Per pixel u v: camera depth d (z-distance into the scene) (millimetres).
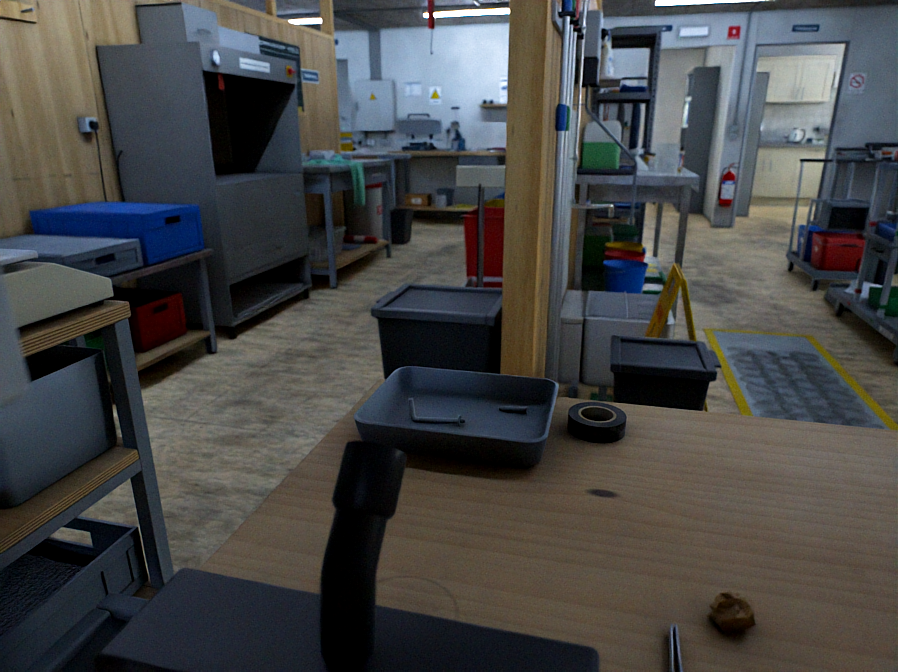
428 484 565
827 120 9196
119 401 942
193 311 3422
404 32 7493
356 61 7748
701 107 8086
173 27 3279
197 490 1983
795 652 382
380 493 342
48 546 1091
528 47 1583
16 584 981
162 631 359
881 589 434
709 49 9007
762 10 6507
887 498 541
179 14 3248
